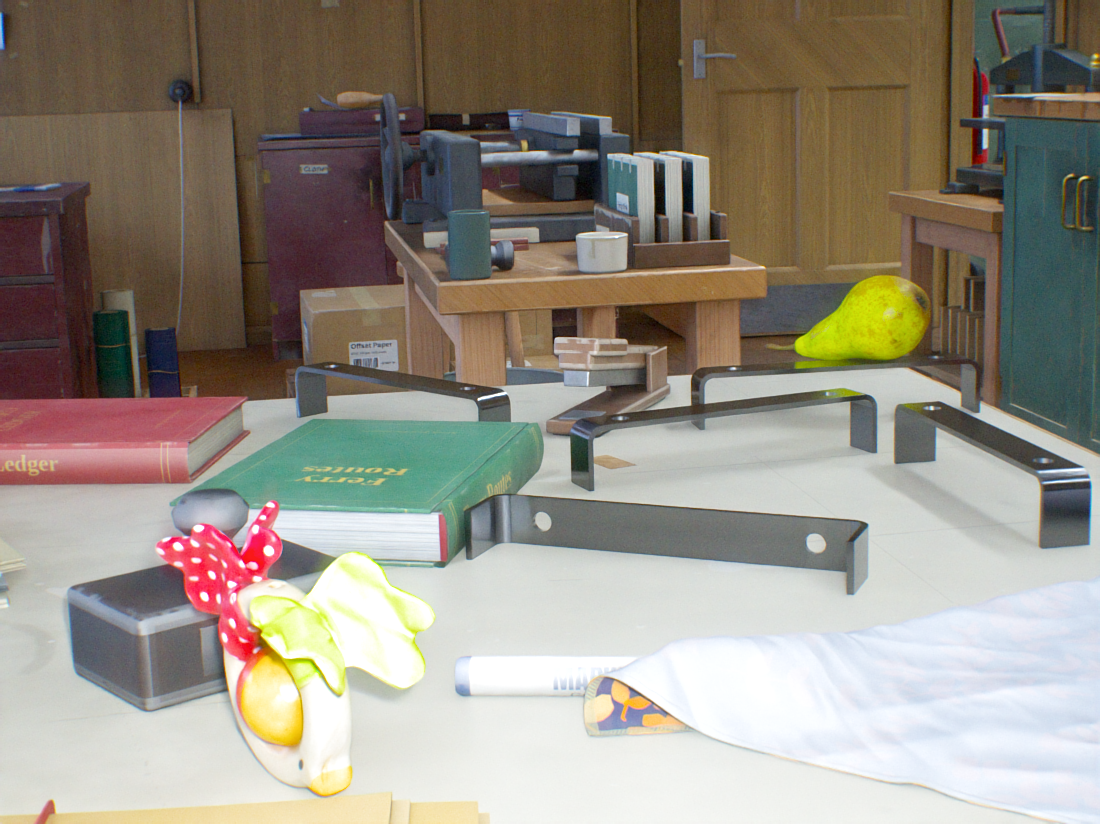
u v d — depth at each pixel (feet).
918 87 20.376
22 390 11.169
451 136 9.566
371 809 1.714
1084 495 2.791
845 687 2.149
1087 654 2.276
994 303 14.194
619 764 1.989
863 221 20.650
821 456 3.495
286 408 4.167
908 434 3.402
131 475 3.425
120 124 20.618
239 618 1.946
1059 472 2.795
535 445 3.372
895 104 20.421
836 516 3.035
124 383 11.542
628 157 8.257
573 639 2.427
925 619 2.373
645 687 2.097
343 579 1.889
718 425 3.823
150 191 20.770
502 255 7.943
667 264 7.914
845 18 20.145
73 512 3.225
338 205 19.786
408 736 2.092
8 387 11.151
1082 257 12.411
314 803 1.735
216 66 20.697
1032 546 2.814
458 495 2.868
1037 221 13.148
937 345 19.821
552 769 1.980
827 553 2.709
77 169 20.603
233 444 3.744
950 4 20.393
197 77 20.649
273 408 4.172
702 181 8.051
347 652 1.851
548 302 7.704
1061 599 2.481
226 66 20.716
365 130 19.939
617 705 2.136
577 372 3.744
